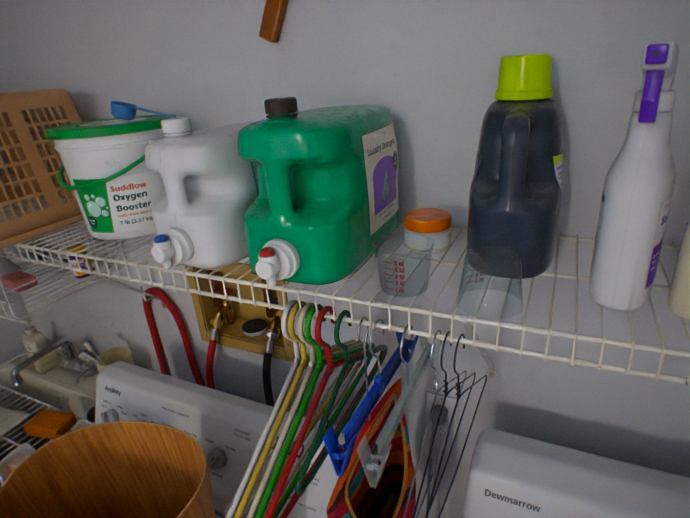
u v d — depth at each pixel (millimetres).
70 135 738
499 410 891
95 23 957
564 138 661
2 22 1081
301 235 565
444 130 731
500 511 670
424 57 702
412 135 757
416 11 681
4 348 1530
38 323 1584
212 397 936
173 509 736
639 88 600
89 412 1188
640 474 647
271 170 548
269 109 539
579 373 790
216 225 642
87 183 782
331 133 536
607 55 601
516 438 730
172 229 648
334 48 757
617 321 728
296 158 535
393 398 702
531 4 616
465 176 745
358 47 740
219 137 640
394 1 689
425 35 689
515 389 857
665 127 432
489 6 638
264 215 593
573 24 604
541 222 536
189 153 607
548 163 560
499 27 643
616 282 470
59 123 1046
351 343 805
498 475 677
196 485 693
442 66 696
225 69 863
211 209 640
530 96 552
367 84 757
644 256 452
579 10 595
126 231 822
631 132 448
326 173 574
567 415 831
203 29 851
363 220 617
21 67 1112
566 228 708
